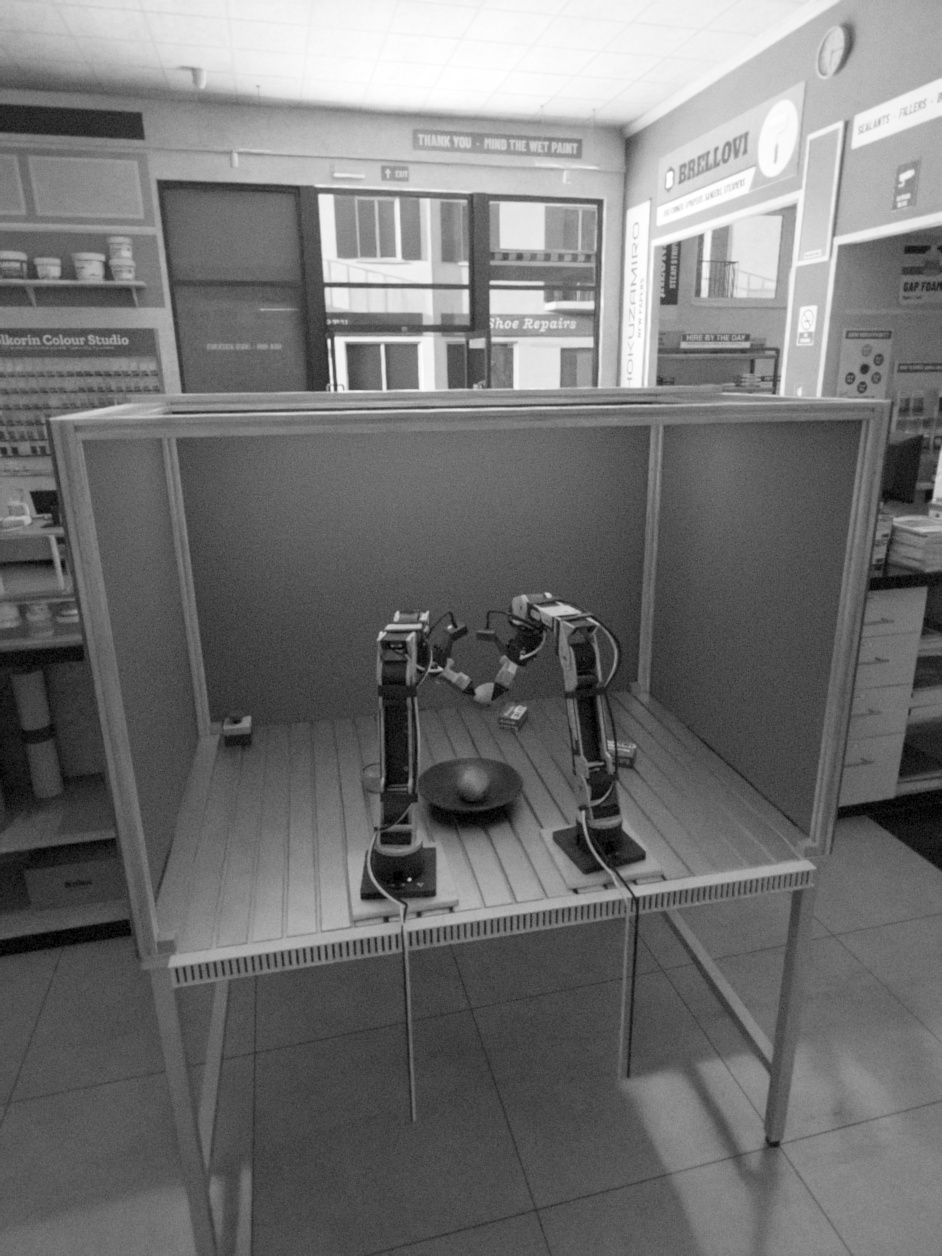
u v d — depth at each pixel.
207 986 2.407
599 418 1.283
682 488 2.167
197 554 2.101
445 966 2.477
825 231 5.953
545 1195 1.787
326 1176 1.834
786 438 1.685
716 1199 1.774
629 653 2.462
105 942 2.598
